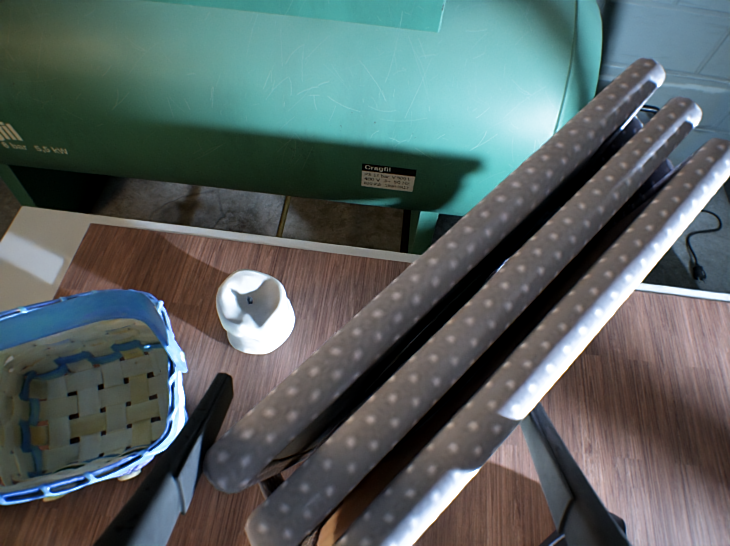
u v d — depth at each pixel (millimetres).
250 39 799
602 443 481
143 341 469
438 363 120
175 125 885
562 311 128
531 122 833
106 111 874
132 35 802
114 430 456
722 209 1696
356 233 1543
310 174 962
